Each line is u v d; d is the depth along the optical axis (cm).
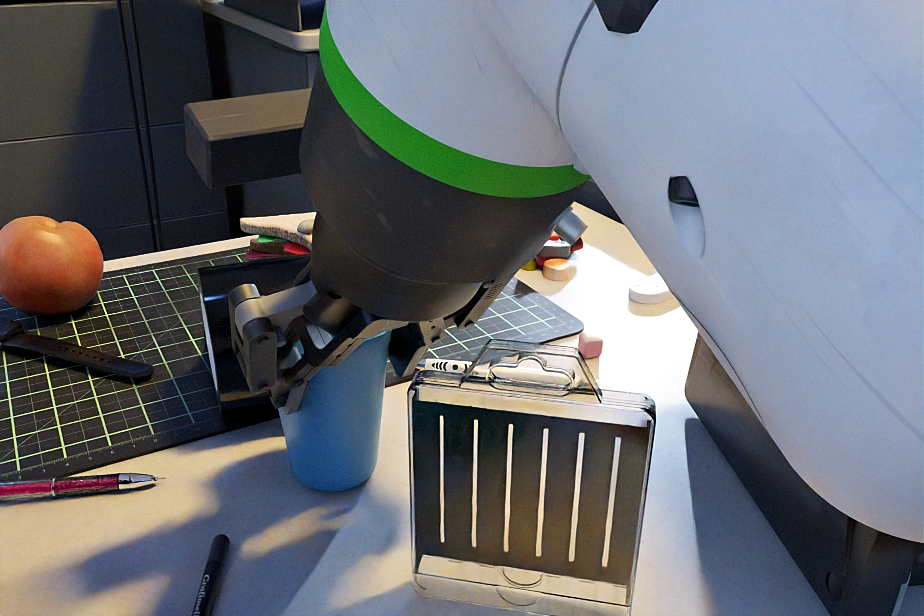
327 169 26.7
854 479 13.4
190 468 49.1
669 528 44.7
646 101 14.1
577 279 74.4
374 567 41.9
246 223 72.5
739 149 12.9
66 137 158.5
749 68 12.6
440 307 32.4
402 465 49.5
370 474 47.8
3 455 49.7
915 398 11.9
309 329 37.7
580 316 67.7
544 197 25.4
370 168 24.9
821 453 13.6
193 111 34.5
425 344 42.6
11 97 151.4
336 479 46.2
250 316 33.2
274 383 37.7
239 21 148.2
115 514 45.4
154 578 41.1
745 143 12.8
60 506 45.9
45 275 62.6
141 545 43.2
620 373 59.5
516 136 22.1
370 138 23.9
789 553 42.4
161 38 160.1
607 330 65.5
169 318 66.2
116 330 64.3
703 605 39.8
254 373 35.8
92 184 164.1
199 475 48.5
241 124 34.4
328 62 24.2
